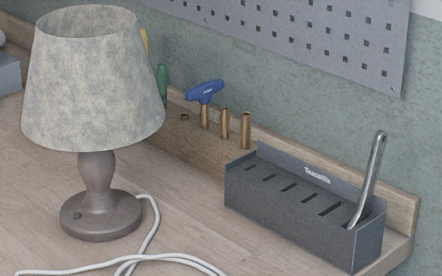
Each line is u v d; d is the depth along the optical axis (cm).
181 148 150.7
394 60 119.5
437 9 113.4
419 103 121.5
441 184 123.4
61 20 124.2
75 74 112.5
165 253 123.4
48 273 120.3
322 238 122.6
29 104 118.0
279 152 134.7
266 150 136.9
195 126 148.8
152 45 165.9
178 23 157.3
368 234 119.7
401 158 127.7
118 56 113.9
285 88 141.8
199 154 147.2
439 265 129.1
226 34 145.0
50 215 135.2
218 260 124.4
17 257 124.4
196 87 142.8
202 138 145.0
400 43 117.6
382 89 123.1
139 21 166.4
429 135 122.1
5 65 174.8
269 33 137.0
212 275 120.2
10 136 160.5
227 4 142.1
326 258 123.5
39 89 115.5
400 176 129.1
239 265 123.3
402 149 127.0
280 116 145.1
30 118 118.0
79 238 128.7
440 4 112.7
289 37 134.0
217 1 143.7
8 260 123.7
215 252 126.3
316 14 127.8
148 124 119.4
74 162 151.3
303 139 142.8
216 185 144.2
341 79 131.5
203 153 146.2
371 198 121.4
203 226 132.7
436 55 116.2
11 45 205.0
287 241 128.9
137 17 166.4
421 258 131.5
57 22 123.9
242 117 138.3
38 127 116.8
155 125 120.9
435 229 127.3
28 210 136.5
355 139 133.7
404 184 129.0
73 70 112.4
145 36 152.7
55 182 144.8
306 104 139.3
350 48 125.0
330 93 134.4
